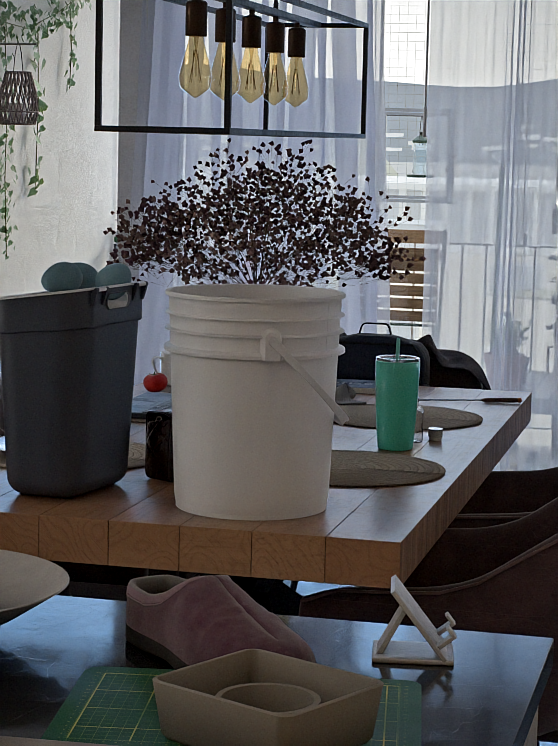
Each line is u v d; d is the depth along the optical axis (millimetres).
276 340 2933
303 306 2962
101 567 3759
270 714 1367
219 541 2933
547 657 1734
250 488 2988
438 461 3597
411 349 4765
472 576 3520
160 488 3255
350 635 1788
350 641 1766
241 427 2972
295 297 3206
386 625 1828
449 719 1533
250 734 1385
